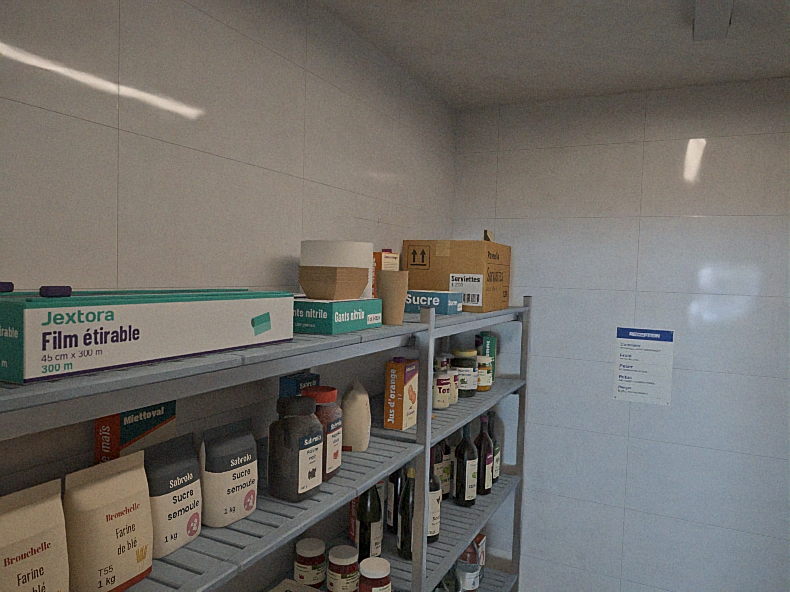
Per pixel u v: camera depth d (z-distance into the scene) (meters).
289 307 1.009
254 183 1.447
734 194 2.197
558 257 2.494
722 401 2.236
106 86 1.067
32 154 0.953
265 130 1.474
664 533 2.342
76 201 1.026
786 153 2.120
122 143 1.103
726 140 2.203
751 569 2.210
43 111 0.966
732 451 2.226
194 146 1.265
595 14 1.662
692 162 2.256
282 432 1.092
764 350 2.170
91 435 1.076
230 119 1.359
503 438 2.628
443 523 1.979
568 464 2.503
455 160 2.689
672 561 2.332
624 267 2.378
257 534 0.959
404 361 1.620
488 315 1.915
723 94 2.203
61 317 0.630
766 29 1.724
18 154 0.933
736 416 2.217
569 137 2.459
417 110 2.288
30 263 0.959
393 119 2.107
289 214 1.581
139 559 0.794
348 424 1.401
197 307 0.811
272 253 1.524
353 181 1.876
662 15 1.655
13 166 0.927
